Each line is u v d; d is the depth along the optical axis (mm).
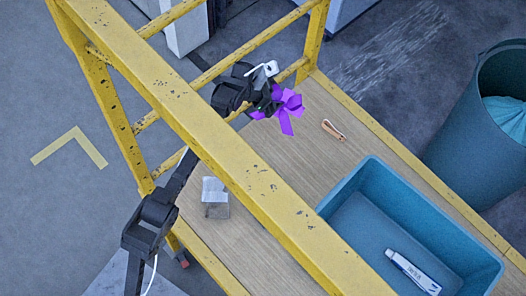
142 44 640
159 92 610
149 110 2647
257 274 1449
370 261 1476
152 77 619
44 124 2581
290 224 546
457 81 2827
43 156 2501
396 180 1377
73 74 2723
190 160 1260
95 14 659
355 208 1546
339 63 2836
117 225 2368
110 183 2458
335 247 537
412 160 1635
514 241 2424
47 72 2722
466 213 1563
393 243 1503
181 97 609
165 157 2534
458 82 2824
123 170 2492
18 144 2524
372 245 1497
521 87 2206
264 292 1427
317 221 549
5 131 2552
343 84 2776
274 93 1557
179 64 2782
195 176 1572
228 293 1446
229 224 1510
